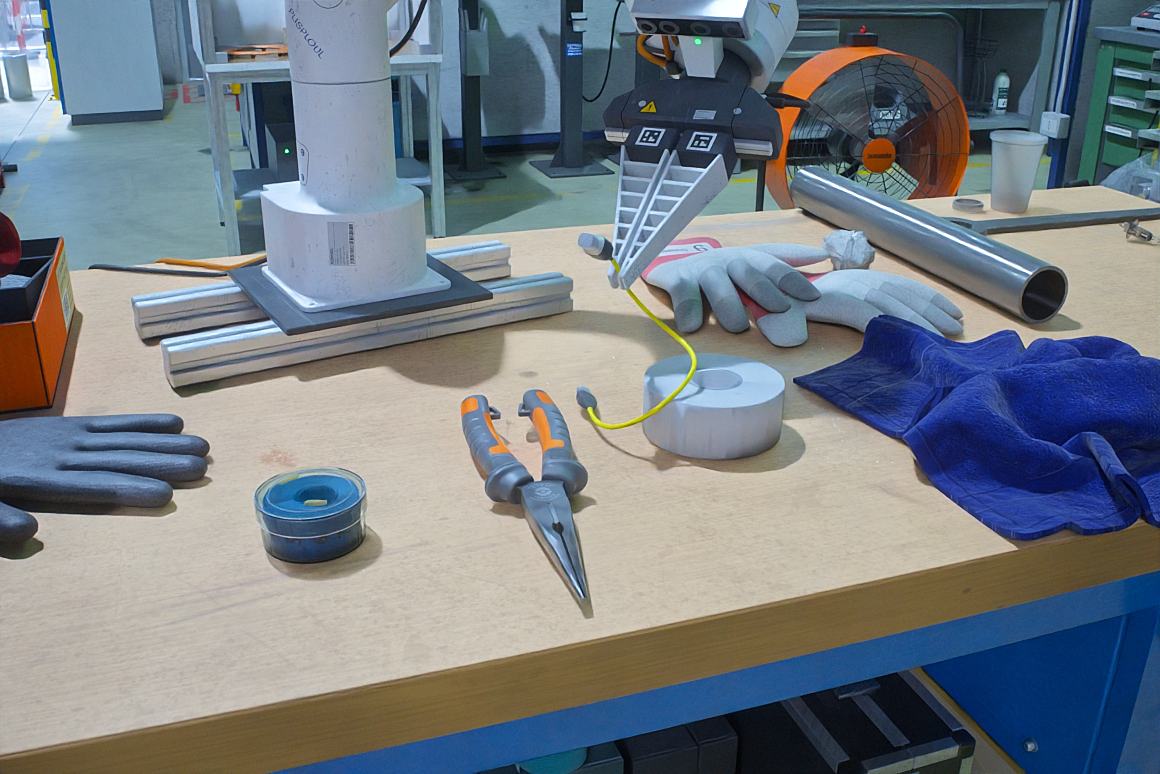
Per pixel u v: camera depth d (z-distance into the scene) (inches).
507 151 233.84
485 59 205.63
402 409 31.78
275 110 213.60
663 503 26.87
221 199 162.90
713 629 22.73
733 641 23.04
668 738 37.53
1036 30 240.77
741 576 23.93
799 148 245.68
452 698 21.17
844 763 33.30
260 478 27.83
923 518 26.27
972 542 25.27
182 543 24.92
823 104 137.72
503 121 229.57
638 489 27.51
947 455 27.74
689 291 38.19
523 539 25.27
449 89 223.37
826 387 32.66
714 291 38.21
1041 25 239.11
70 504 26.47
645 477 28.10
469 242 47.78
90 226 181.15
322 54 33.38
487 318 37.65
